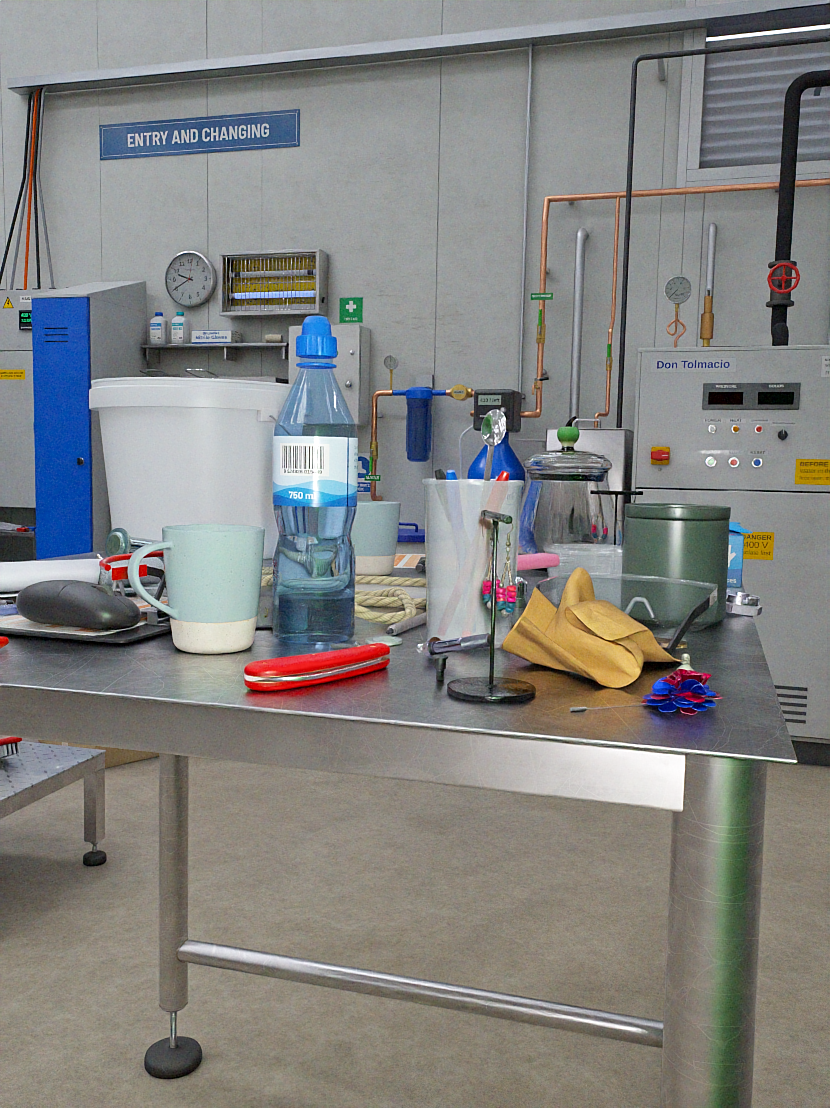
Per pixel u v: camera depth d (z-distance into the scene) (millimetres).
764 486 3596
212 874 2583
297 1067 1777
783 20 4211
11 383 5078
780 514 3574
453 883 2555
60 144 5139
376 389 4771
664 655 726
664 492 3681
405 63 4598
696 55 4233
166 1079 1739
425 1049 1838
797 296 4211
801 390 3534
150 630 820
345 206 4737
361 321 4761
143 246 5056
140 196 5037
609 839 2877
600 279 4433
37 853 2703
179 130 4942
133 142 5018
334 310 4797
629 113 4340
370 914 2373
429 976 2095
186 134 4933
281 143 4798
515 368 4573
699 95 4243
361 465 4823
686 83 4254
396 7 4588
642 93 4318
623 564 975
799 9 4045
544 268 4388
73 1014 1934
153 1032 1878
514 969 2131
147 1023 1907
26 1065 1774
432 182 4609
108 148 5061
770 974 2138
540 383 4435
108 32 5008
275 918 2344
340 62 4640
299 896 2463
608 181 4388
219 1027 1897
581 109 4395
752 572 3617
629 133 4116
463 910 2403
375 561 1282
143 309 4987
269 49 4778
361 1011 1958
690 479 3666
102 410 1451
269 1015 1939
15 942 2213
